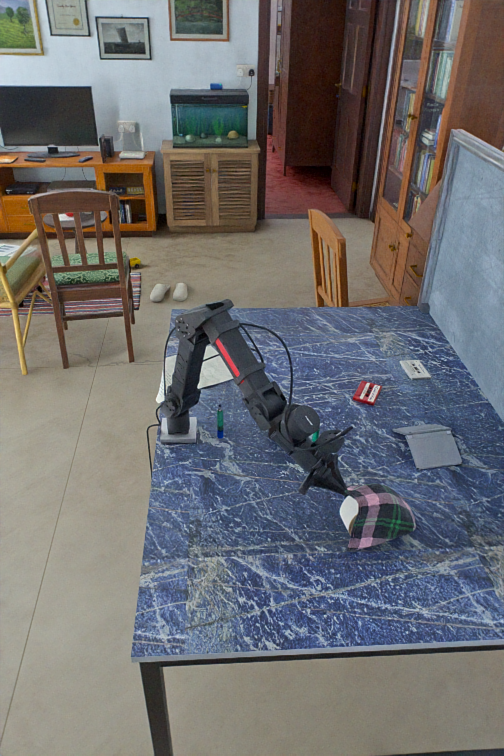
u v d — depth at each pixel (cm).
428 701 173.6
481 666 182.9
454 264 194.2
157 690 112.5
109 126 481.5
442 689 176.7
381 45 465.4
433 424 159.7
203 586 116.6
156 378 314.7
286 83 622.2
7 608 197.2
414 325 209.6
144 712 169.6
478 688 177.1
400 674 180.3
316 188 622.6
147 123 482.7
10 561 213.2
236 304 390.2
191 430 155.1
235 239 491.6
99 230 285.8
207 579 118.0
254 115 486.2
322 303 286.8
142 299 394.1
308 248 477.2
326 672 180.5
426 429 152.8
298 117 629.5
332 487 125.7
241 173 473.8
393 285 380.7
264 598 114.6
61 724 166.5
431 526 130.7
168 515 132.2
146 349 339.8
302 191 612.4
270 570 120.1
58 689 174.7
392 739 164.6
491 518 133.0
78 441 270.1
